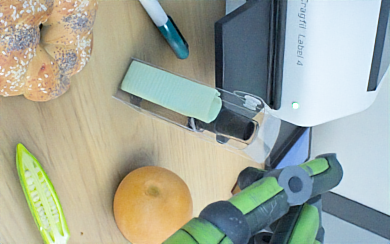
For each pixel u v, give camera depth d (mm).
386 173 797
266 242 287
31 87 319
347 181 858
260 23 459
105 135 428
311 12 454
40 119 365
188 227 210
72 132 396
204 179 593
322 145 845
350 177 849
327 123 812
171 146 515
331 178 236
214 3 494
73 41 332
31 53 304
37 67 313
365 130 775
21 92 321
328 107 516
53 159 388
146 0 399
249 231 215
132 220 426
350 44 483
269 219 221
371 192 839
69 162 404
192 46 488
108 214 467
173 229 433
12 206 369
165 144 505
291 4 461
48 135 376
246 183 279
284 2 456
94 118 411
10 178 360
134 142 464
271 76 506
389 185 808
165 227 428
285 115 526
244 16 433
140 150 475
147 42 433
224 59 430
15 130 350
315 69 484
